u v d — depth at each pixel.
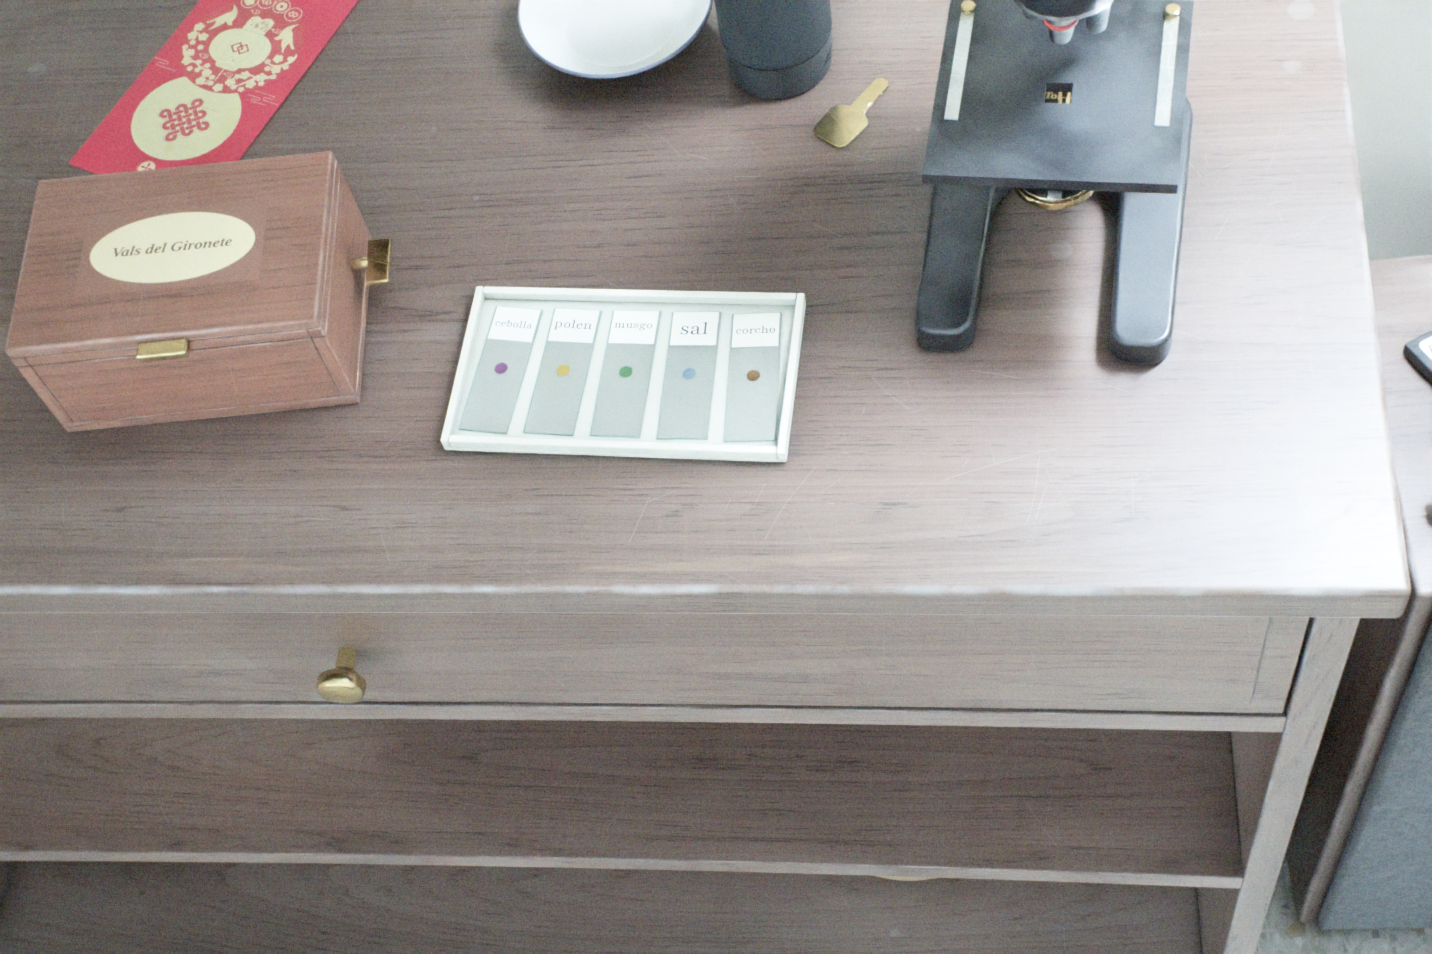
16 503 0.950
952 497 0.878
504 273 0.985
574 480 0.912
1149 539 0.853
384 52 1.081
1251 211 0.940
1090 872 1.189
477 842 1.255
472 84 1.059
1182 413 0.885
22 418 0.977
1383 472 0.855
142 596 0.918
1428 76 1.206
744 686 0.993
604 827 1.248
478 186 1.019
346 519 0.918
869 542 0.872
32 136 1.082
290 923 1.545
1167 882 1.191
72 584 0.920
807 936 1.480
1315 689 0.950
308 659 1.005
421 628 0.964
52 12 1.132
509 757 1.284
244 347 0.912
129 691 1.056
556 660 0.984
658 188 1.001
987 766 1.234
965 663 0.950
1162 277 0.905
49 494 0.950
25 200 1.057
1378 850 1.374
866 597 0.864
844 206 0.977
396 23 1.091
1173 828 1.196
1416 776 1.264
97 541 0.931
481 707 1.048
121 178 0.959
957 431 0.897
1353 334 0.895
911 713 1.012
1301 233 0.929
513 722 1.297
